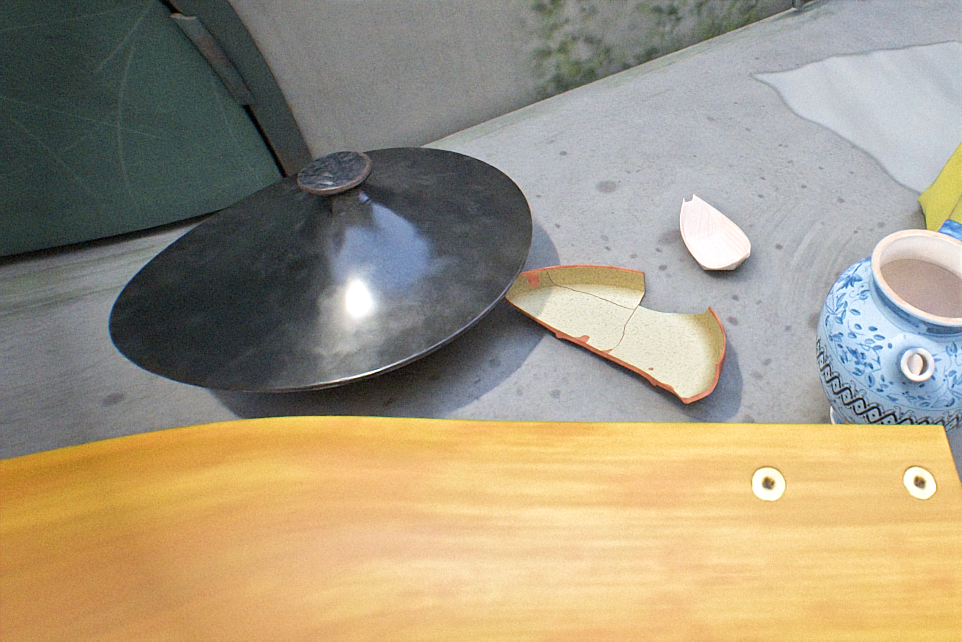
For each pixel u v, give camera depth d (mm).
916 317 467
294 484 324
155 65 684
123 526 316
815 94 1179
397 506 319
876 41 1392
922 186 981
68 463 339
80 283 707
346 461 334
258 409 599
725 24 1335
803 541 326
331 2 747
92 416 600
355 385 626
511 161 934
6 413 608
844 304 523
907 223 908
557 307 703
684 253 816
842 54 1323
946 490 354
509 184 748
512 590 295
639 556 313
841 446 370
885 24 1471
